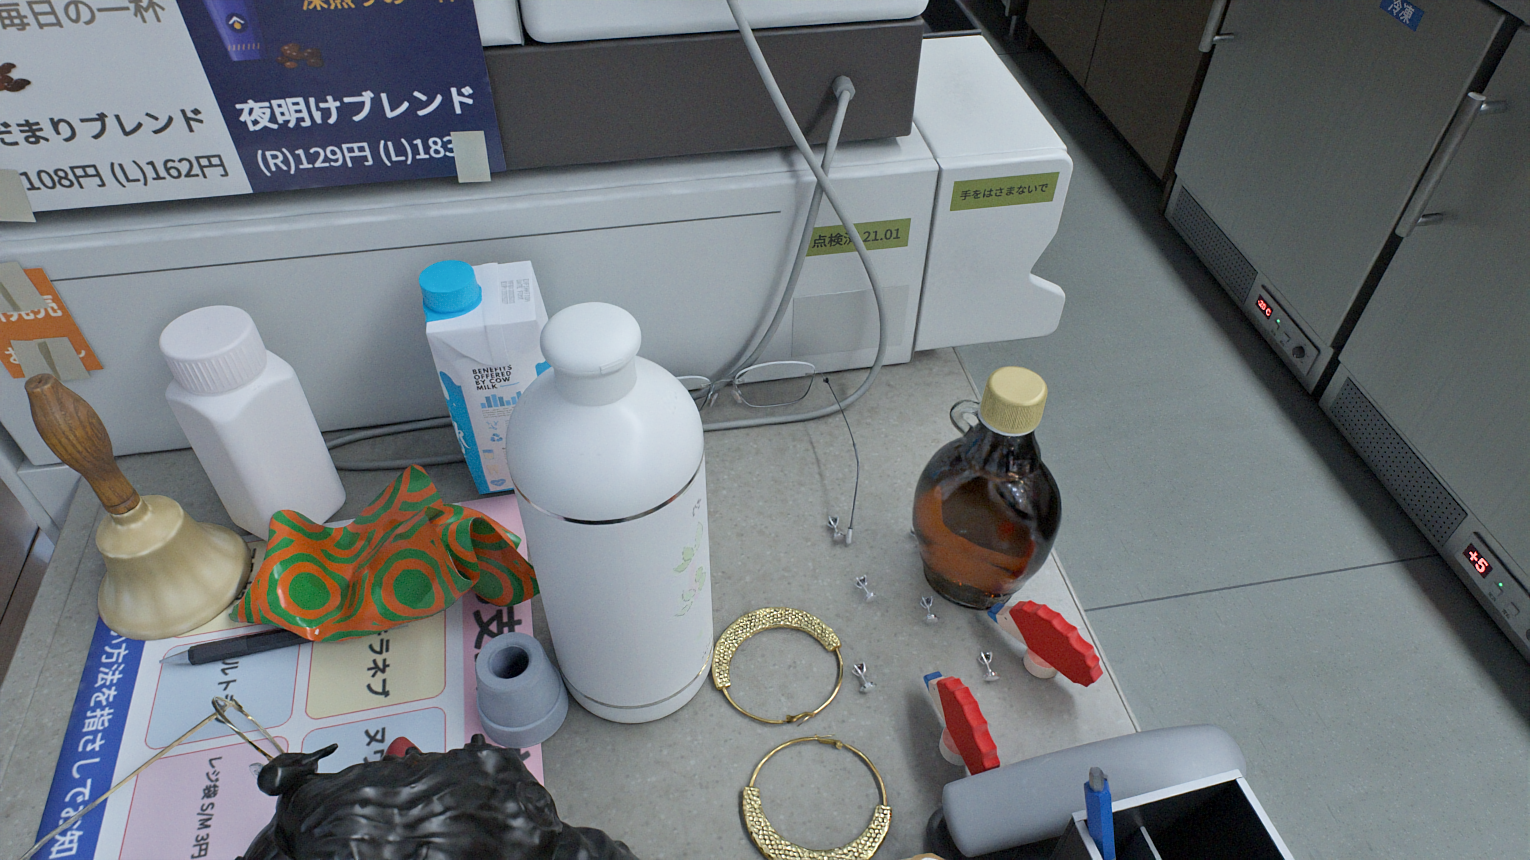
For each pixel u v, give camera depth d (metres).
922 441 0.687
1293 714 1.433
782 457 0.674
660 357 0.690
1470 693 1.461
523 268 0.586
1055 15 2.653
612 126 0.591
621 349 0.389
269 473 0.568
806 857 0.485
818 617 0.586
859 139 0.629
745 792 0.507
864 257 0.632
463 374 0.565
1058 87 2.741
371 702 0.542
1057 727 0.540
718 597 0.595
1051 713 0.545
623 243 0.620
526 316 0.555
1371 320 1.674
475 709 0.540
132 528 0.547
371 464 0.658
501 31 0.536
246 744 0.525
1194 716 1.429
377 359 0.646
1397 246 1.641
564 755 0.524
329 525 0.627
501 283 0.576
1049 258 2.191
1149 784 0.457
